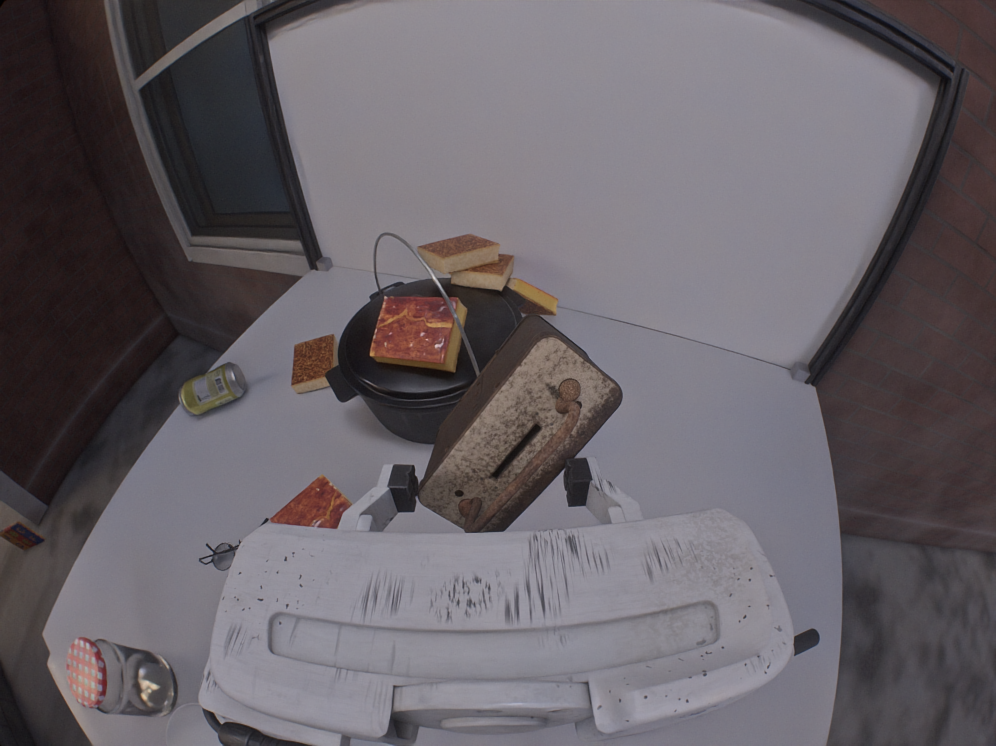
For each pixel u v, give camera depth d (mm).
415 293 522
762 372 587
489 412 165
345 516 138
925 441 581
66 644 208
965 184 230
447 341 401
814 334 520
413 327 415
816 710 221
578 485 158
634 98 391
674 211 490
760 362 604
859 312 429
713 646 80
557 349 158
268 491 449
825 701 225
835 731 510
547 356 159
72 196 884
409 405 413
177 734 171
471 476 174
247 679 69
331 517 405
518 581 107
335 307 721
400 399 418
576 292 666
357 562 112
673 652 83
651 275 584
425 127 518
